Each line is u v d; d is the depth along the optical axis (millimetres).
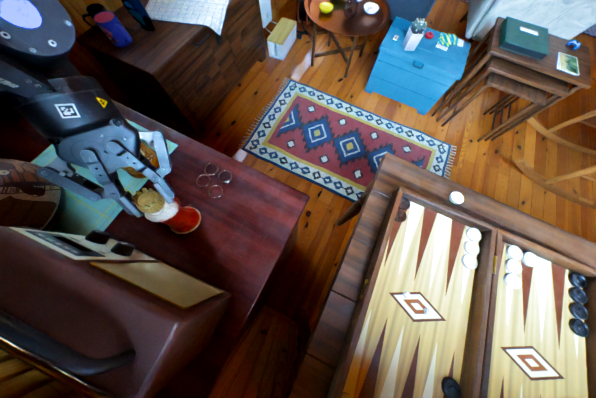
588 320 408
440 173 1370
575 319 406
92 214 381
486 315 379
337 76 1644
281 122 1447
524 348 389
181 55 981
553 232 483
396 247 444
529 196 1350
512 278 427
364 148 1408
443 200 497
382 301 405
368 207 480
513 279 425
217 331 328
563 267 448
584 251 471
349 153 1387
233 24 1194
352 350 349
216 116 1441
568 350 392
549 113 1628
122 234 372
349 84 1620
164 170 274
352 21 1328
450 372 370
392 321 393
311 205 1245
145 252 364
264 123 1436
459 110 1355
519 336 396
